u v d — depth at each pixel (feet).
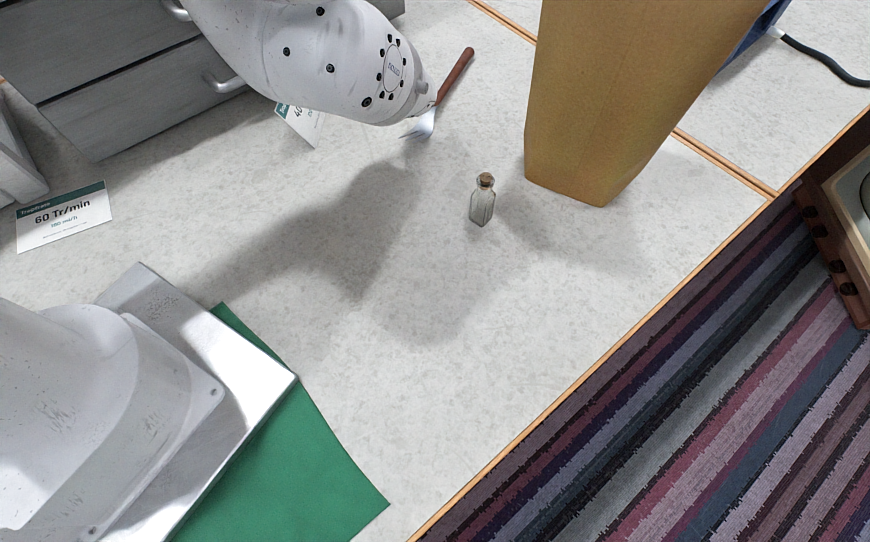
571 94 1.196
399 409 1.163
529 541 3.058
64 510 0.856
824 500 3.153
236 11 0.872
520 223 1.450
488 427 1.138
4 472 0.831
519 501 3.181
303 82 0.918
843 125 1.646
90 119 1.435
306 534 1.025
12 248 1.432
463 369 1.213
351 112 0.975
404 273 1.364
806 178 4.178
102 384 0.900
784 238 4.243
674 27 0.966
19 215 1.491
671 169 1.553
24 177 1.453
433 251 1.402
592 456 3.318
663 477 3.241
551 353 1.232
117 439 0.889
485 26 1.980
